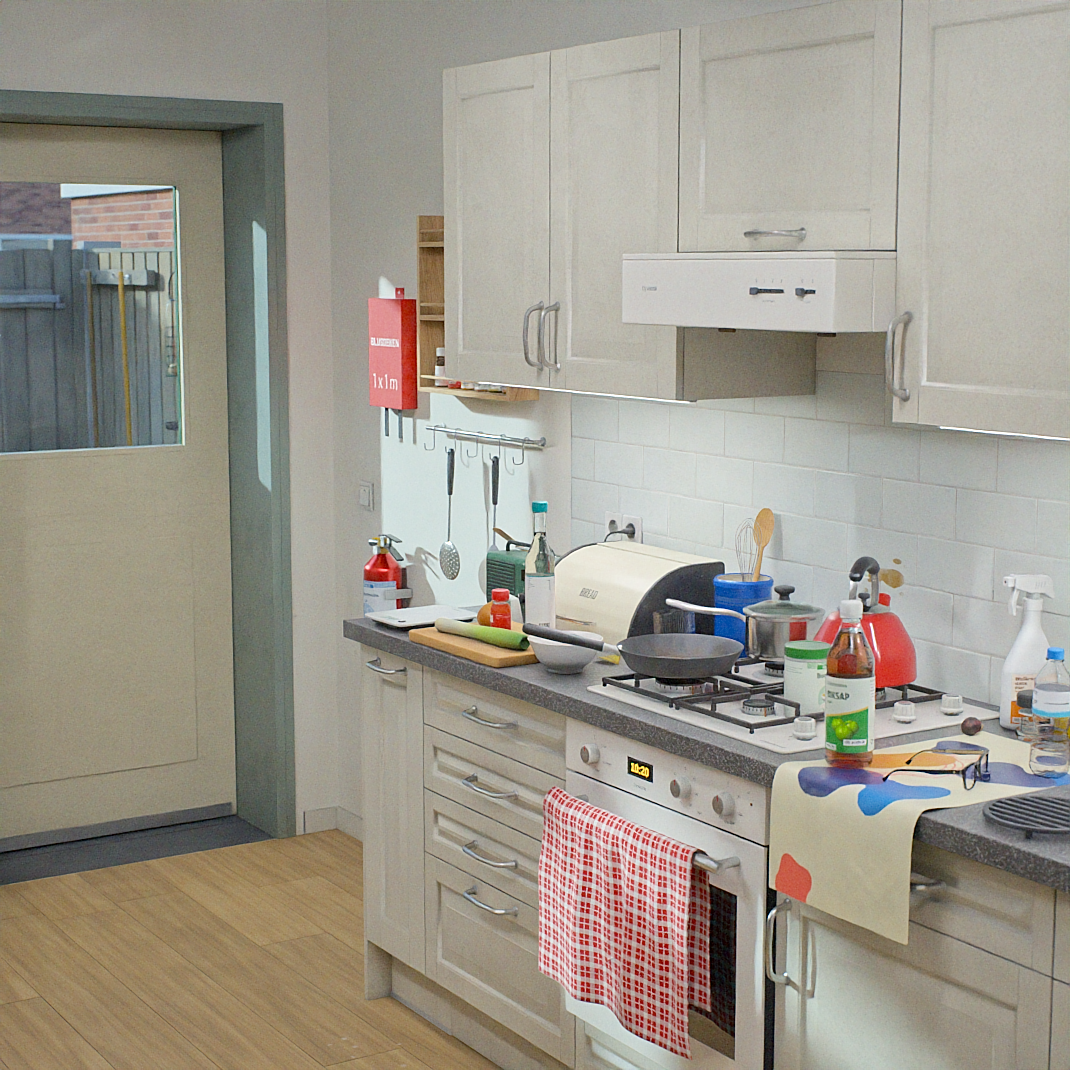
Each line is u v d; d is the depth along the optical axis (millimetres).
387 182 5357
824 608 3924
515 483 4902
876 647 3455
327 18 5590
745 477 4109
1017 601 3474
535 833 3829
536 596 4006
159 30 5330
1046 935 2688
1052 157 2873
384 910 4431
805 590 3970
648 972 3362
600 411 4554
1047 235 2892
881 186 3185
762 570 4084
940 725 3360
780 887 3089
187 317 5771
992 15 2953
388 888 4400
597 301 3912
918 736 3301
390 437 5454
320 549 5784
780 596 3739
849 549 3846
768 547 4061
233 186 5727
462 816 4075
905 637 3496
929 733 3322
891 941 2962
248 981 4654
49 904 5217
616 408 4497
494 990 4029
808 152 3334
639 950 3374
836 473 3862
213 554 5910
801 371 3869
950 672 3631
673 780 3336
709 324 3392
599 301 3906
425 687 4170
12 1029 4362
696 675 3531
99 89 5260
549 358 4079
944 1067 2884
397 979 4531
